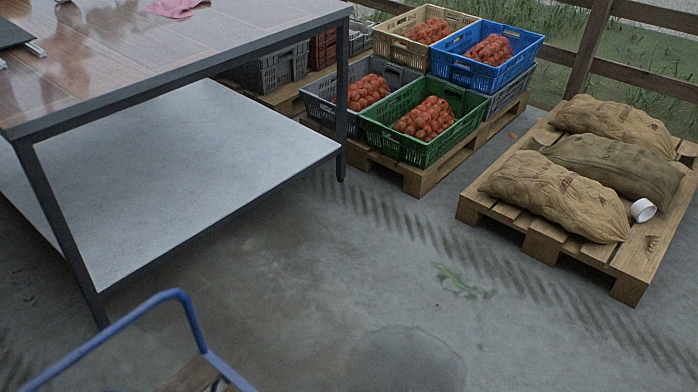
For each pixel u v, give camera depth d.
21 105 1.311
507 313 1.911
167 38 1.683
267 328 1.831
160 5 1.890
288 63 2.979
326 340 1.797
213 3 1.967
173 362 1.713
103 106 1.396
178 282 1.990
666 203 2.125
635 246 2.007
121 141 2.348
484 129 2.728
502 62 2.800
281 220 2.292
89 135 2.381
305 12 1.914
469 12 4.470
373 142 2.534
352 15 4.247
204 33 1.725
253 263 2.080
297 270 2.056
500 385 1.677
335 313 1.891
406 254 2.142
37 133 1.292
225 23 1.804
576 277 2.064
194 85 2.807
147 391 1.629
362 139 2.576
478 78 2.606
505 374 1.709
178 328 1.821
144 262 1.757
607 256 1.960
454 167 2.618
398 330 1.838
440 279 2.037
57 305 1.888
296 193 2.448
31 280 1.979
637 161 2.226
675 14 2.547
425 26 2.988
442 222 2.308
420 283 2.017
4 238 2.157
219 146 2.336
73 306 1.886
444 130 2.564
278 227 2.255
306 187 2.487
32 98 1.342
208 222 1.926
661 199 2.121
